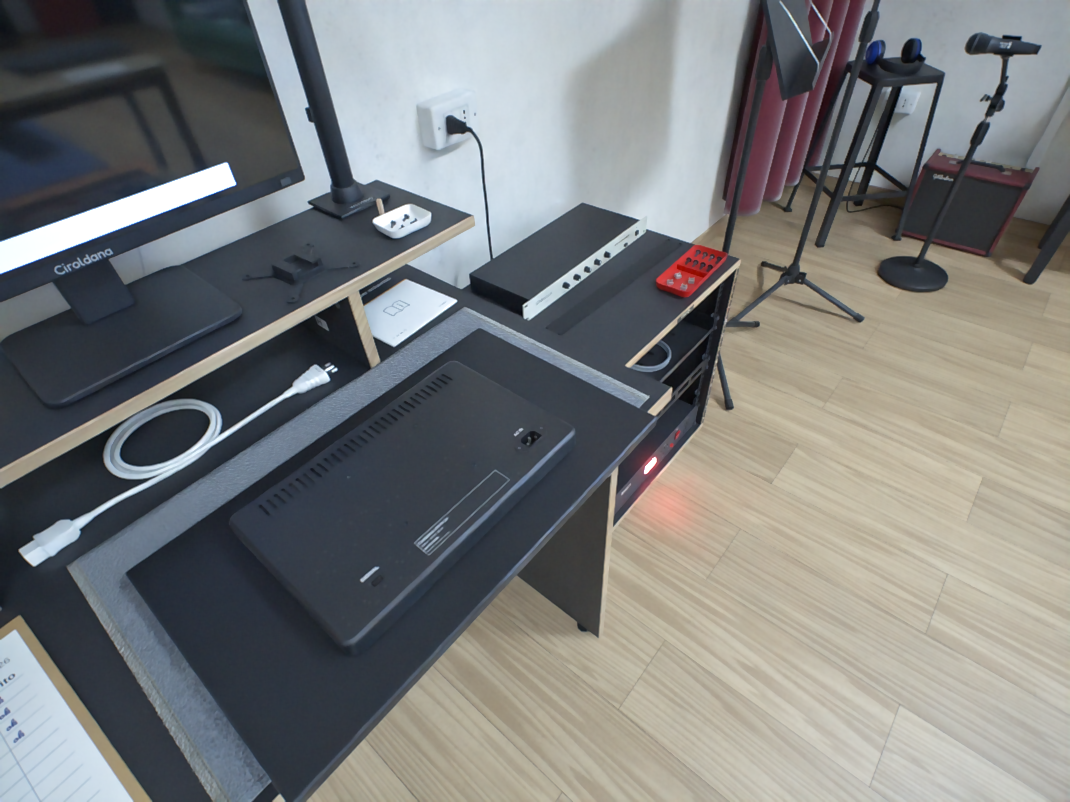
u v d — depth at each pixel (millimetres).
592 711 1191
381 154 1101
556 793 1090
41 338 659
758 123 2118
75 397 586
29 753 490
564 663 1264
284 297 720
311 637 535
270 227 864
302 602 532
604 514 954
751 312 2172
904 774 1086
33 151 525
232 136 649
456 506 600
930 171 2322
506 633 1320
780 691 1202
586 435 704
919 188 2380
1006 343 1972
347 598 531
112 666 545
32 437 558
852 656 1246
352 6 941
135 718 510
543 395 759
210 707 510
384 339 894
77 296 651
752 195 2309
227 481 699
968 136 2414
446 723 1188
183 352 646
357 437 684
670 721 1171
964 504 1512
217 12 587
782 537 1466
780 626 1301
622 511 1500
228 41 606
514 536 604
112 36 533
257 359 879
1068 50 2090
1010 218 2233
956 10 2224
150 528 654
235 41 611
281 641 534
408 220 852
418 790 1105
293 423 767
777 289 2275
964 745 1115
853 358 1954
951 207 2344
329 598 531
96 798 464
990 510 1495
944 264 2348
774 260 2433
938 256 2394
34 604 596
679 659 1259
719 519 1514
